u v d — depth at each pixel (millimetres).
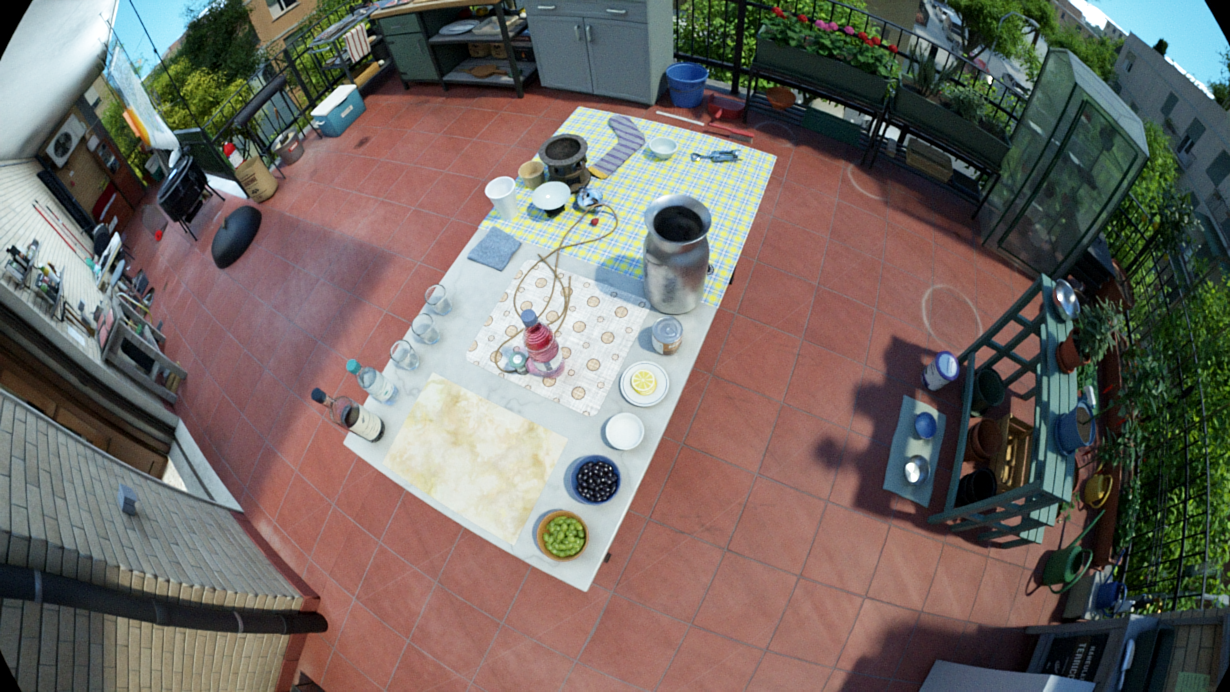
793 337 2031
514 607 1627
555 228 1412
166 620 622
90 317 1465
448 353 1256
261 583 1324
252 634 1165
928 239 2228
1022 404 1761
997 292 2052
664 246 1036
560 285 1318
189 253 2839
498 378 1213
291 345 2233
